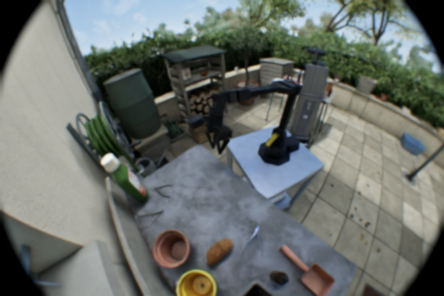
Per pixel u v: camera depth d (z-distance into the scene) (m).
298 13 3.429
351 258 0.767
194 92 2.153
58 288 0.117
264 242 0.397
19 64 0.160
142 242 0.389
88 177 0.438
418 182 1.041
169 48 2.012
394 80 1.667
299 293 0.262
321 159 1.641
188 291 0.269
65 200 0.244
